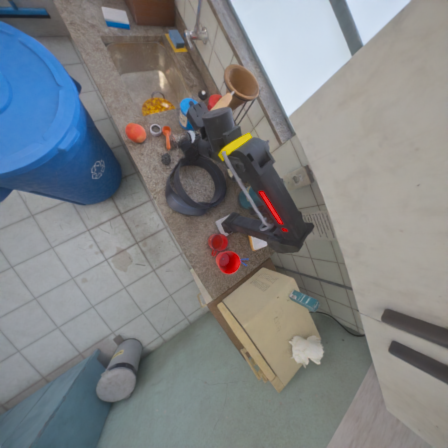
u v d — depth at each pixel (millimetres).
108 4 553
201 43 621
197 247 690
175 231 653
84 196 948
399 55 95
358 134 143
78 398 769
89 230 1160
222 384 780
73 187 780
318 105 160
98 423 780
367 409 453
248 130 686
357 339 672
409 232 144
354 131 145
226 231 661
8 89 424
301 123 188
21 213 966
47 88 481
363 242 195
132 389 920
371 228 177
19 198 963
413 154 116
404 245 153
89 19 522
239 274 770
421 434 253
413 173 122
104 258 1198
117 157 1271
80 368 909
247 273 790
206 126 265
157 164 632
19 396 882
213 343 1107
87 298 1123
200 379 863
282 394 617
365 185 161
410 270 158
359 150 150
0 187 543
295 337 603
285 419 532
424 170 115
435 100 93
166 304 1391
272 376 558
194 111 286
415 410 240
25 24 928
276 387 565
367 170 153
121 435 713
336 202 203
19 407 774
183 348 1187
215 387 779
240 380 760
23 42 443
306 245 748
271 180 289
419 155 113
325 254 664
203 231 705
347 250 223
